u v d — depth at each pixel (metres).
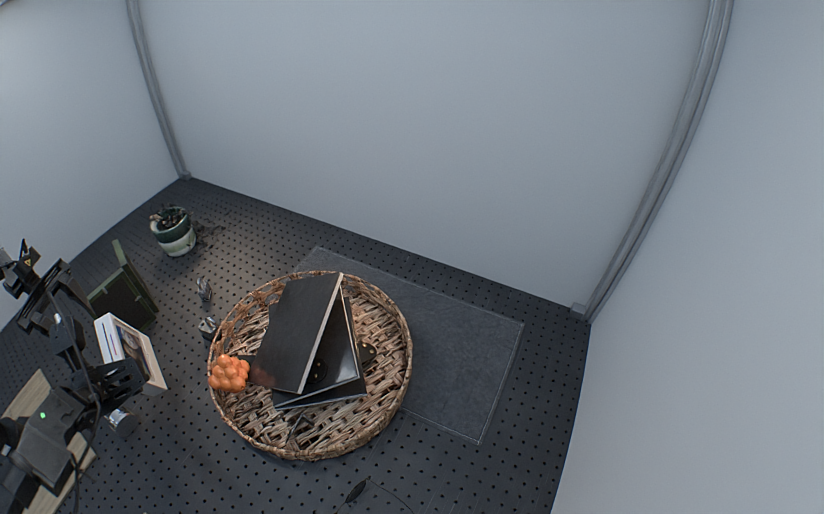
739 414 0.183
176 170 1.241
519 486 0.531
